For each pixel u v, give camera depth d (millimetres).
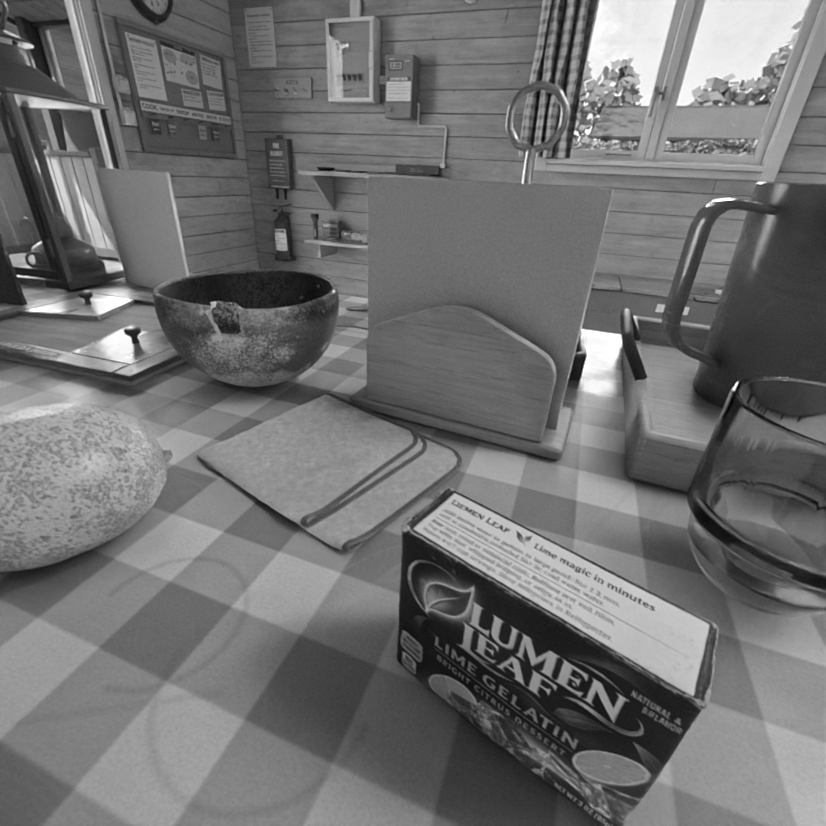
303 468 277
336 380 406
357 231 2907
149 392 368
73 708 154
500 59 2408
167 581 203
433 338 306
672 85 2222
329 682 166
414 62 2478
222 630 183
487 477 285
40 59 3936
